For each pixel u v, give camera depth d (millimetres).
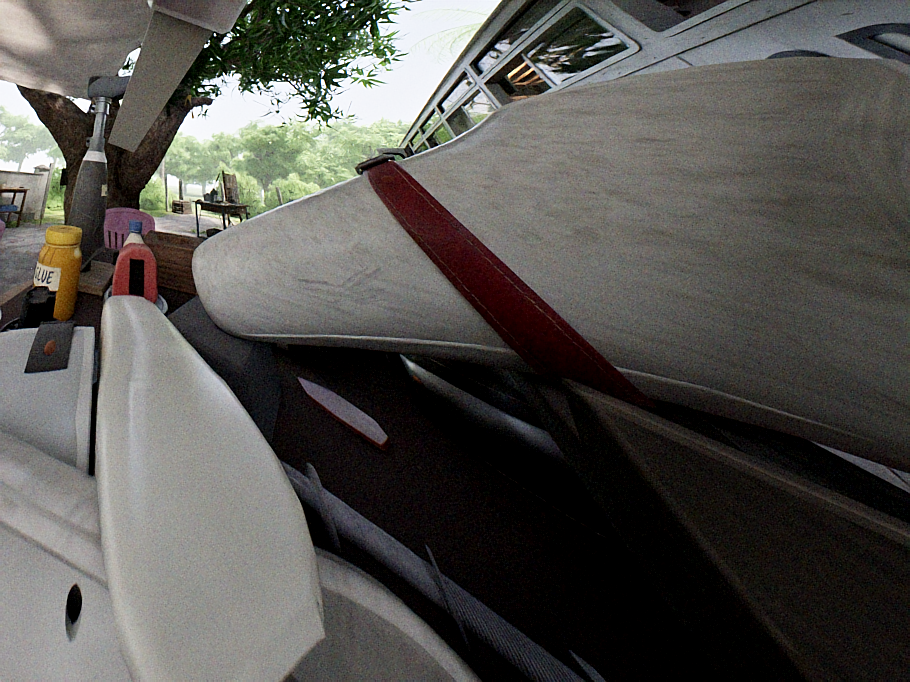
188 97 2533
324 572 122
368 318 200
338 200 232
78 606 137
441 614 183
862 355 136
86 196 529
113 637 125
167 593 81
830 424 146
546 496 263
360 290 199
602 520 257
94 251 490
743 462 140
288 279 225
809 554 134
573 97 196
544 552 231
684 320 149
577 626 203
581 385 158
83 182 548
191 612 80
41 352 174
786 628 134
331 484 221
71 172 2738
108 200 2399
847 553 133
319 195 253
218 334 267
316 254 218
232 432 121
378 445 258
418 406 315
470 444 283
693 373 154
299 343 234
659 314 151
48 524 105
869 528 133
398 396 326
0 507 106
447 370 293
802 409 147
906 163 136
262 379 249
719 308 145
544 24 1667
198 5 58
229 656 77
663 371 158
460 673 113
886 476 1546
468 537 221
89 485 121
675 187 153
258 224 270
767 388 147
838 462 2686
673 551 157
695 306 147
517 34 2424
